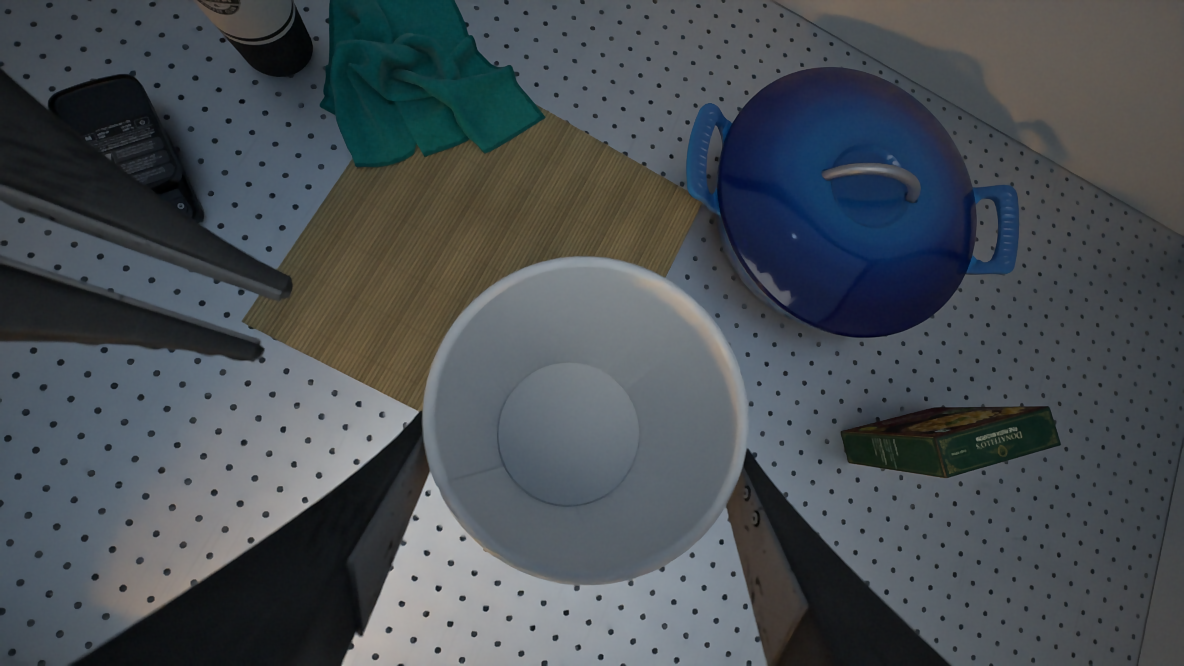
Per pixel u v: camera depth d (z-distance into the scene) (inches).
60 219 3.65
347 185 19.85
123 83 18.18
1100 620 22.93
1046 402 23.97
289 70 19.90
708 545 20.37
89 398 17.51
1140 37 19.56
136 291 18.21
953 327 23.69
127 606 16.86
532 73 21.93
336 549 3.24
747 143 19.81
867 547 21.48
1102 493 23.79
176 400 17.94
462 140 20.78
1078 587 22.89
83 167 3.45
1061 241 25.44
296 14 18.71
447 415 4.87
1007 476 23.07
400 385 19.15
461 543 18.85
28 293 3.28
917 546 21.87
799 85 20.58
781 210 19.16
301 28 19.21
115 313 3.54
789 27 24.49
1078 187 26.10
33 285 3.30
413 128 20.10
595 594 19.39
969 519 22.46
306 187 19.80
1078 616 22.69
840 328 19.66
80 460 17.21
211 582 2.89
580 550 4.98
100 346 17.78
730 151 19.89
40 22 18.92
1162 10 18.52
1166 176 24.17
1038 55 21.70
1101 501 23.72
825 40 24.74
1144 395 24.98
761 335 22.02
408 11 21.32
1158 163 23.76
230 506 17.76
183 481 17.63
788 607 3.58
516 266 20.52
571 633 19.05
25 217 17.94
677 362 5.95
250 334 18.63
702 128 19.25
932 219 19.98
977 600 21.98
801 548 3.84
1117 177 25.29
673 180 22.34
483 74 20.50
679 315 5.28
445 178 20.53
